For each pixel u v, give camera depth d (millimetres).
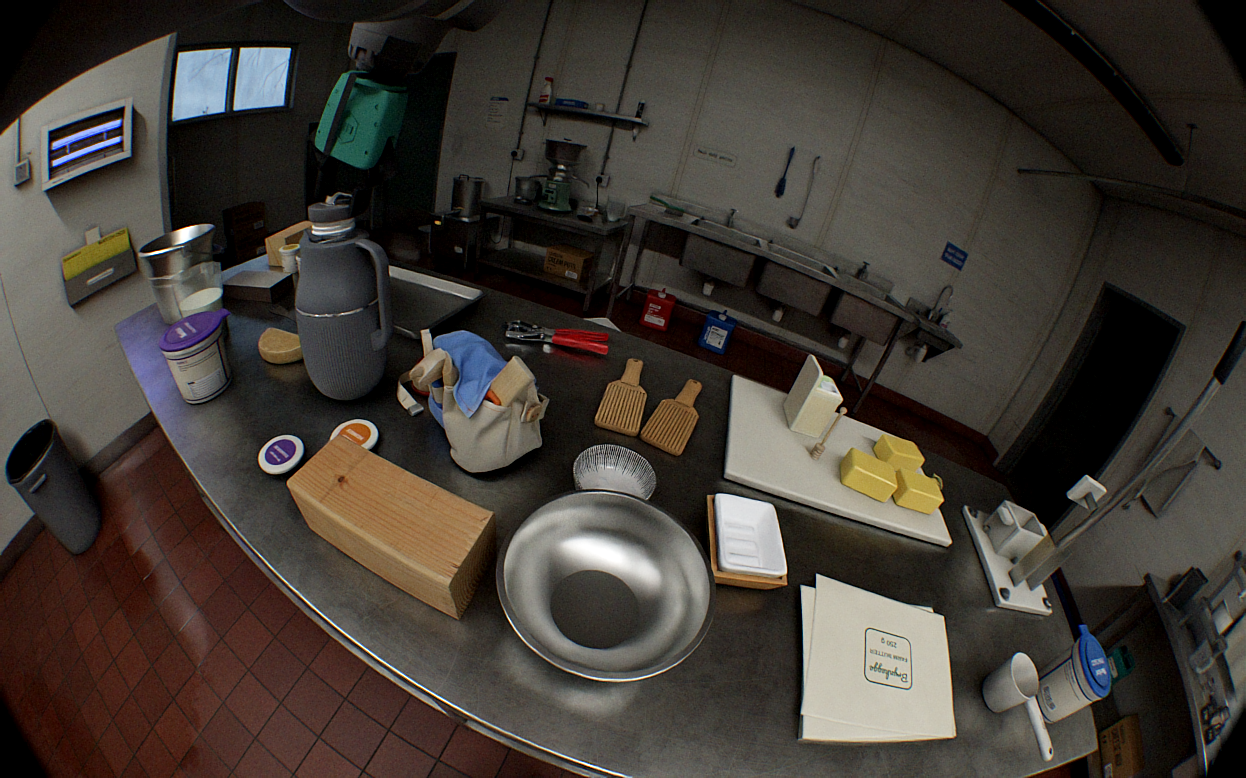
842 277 2675
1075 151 1286
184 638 538
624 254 2665
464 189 2955
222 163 2081
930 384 2926
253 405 444
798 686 324
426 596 311
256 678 600
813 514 556
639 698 299
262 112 2196
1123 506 1046
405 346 673
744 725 284
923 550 524
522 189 2931
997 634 375
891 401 3122
